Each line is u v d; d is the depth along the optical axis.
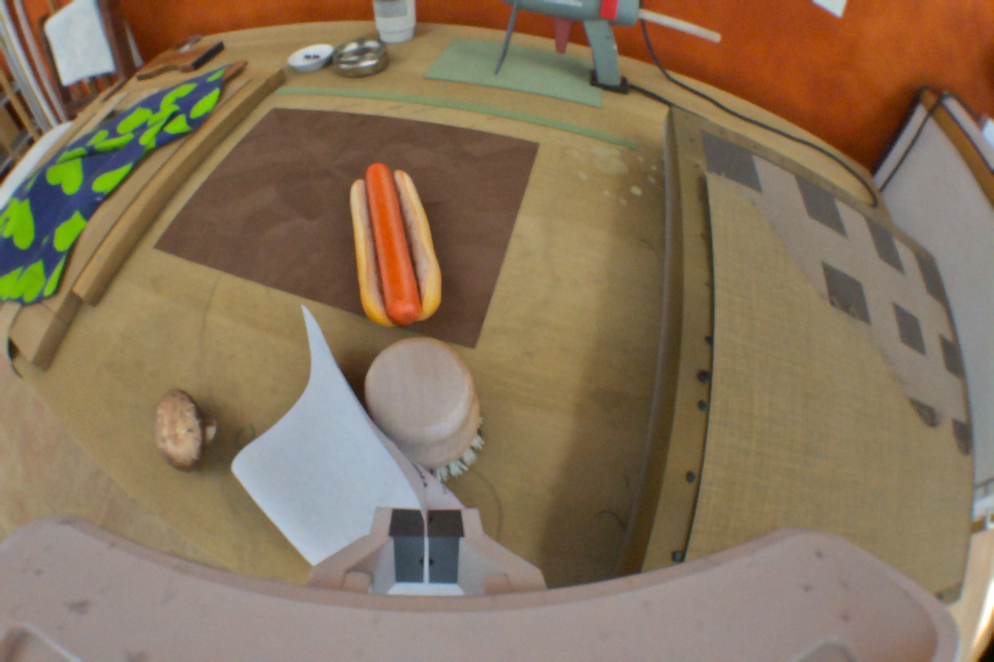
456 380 0.150
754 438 0.154
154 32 0.629
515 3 0.338
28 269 0.252
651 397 0.225
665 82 0.427
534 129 0.356
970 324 0.167
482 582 0.074
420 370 0.152
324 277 0.272
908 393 0.152
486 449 0.213
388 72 0.422
